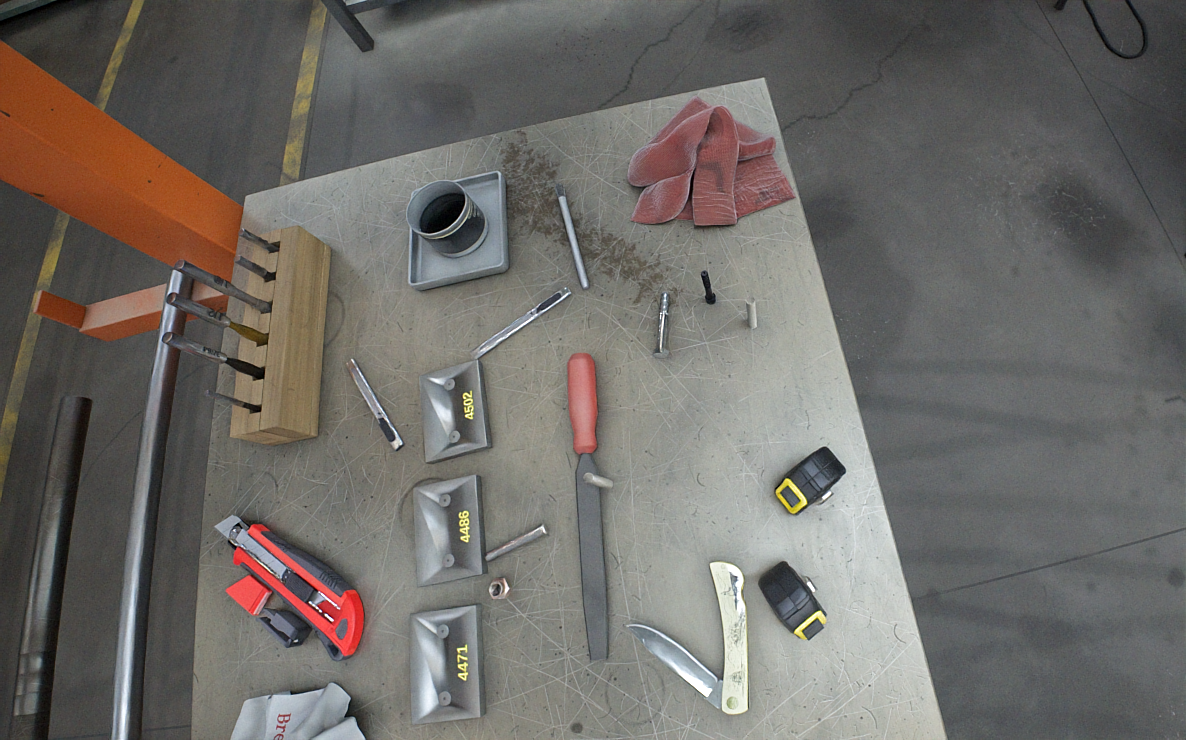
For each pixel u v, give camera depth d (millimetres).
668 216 642
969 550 1340
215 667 502
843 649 489
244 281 655
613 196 666
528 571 525
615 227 651
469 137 1857
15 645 1339
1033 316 1538
